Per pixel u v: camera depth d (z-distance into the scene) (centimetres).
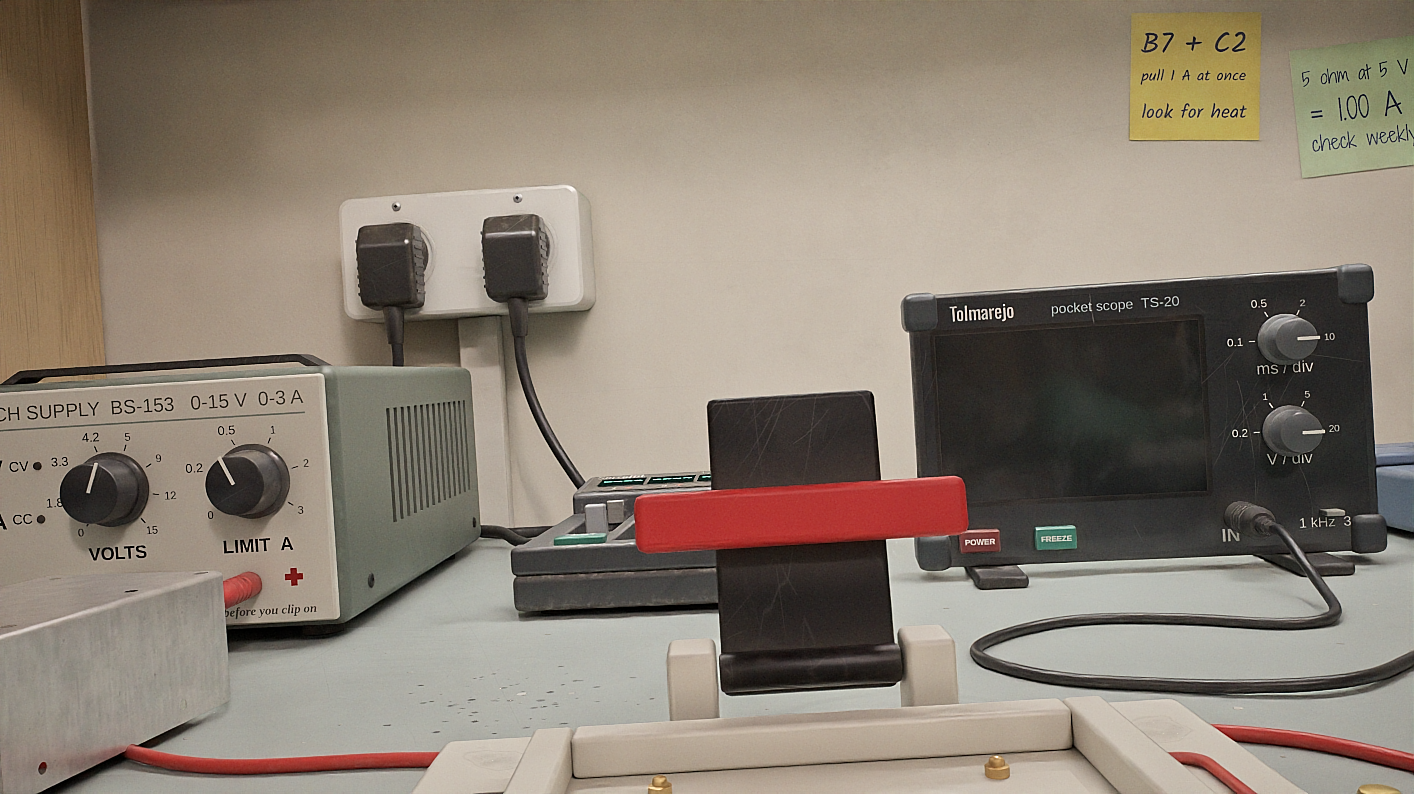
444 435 56.5
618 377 70.5
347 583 42.1
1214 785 19.2
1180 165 68.3
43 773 26.4
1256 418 45.1
